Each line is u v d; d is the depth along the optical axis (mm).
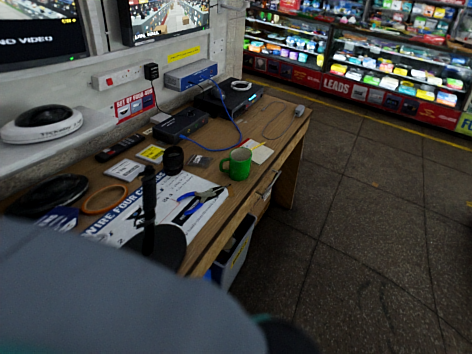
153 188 650
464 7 3859
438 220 1951
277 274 1490
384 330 1404
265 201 1748
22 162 757
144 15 989
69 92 922
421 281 1594
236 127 1298
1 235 295
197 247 786
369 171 2284
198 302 302
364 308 1441
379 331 1397
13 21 726
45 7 756
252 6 3363
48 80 870
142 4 970
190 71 1287
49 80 872
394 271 1602
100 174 974
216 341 298
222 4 1456
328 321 1379
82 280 289
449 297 1575
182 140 1168
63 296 282
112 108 1063
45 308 277
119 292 291
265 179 1119
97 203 883
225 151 1140
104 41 964
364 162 2377
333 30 3078
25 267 286
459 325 1504
